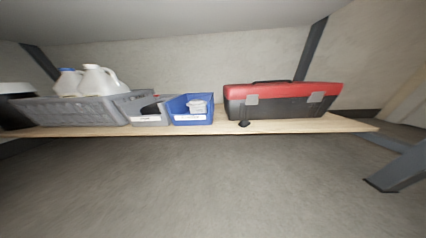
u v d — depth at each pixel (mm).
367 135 318
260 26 468
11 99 402
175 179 363
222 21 411
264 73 622
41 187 358
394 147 270
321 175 351
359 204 270
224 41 542
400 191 294
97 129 401
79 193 332
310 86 334
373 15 470
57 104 367
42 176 402
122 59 607
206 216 261
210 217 259
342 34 510
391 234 218
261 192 309
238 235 227
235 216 258
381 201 274
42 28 397
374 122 691
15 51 556
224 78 646
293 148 486
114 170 413
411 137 522
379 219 241
